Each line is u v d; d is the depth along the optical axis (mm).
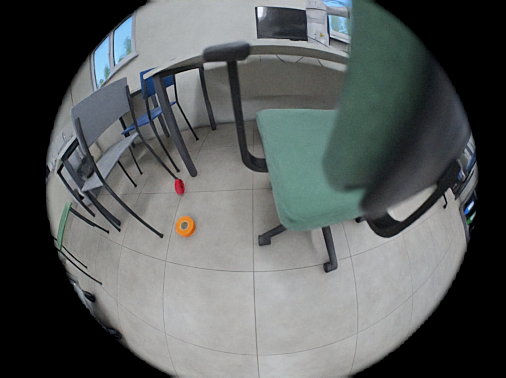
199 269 516
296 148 282
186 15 369
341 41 640
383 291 333
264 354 226
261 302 422
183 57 326
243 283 482
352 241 560
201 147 1133
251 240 615
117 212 700
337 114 65
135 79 762
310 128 334
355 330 234
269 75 936
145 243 573
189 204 756
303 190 221
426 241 395
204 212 720
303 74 915
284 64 852
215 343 258
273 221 675
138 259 497
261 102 1270
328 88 993
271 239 615
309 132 319
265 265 535
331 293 412
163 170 977
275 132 331
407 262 379
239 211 720
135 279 407
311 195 214
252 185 829
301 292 439
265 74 929
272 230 556
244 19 553
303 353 209
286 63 844
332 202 204
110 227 601
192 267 519
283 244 595
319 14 204
